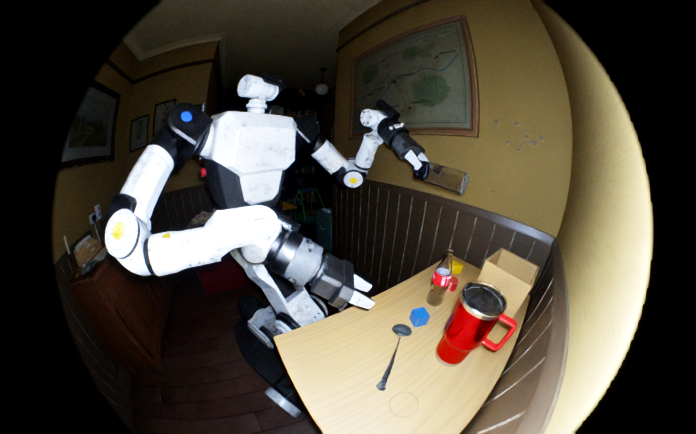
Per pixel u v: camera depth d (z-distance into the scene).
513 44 0.246
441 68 0.595
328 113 3.046
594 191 0.113
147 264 0.159
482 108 0.534
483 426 0.108
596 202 0.104
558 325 0.122
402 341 0.363
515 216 0.545
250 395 0.620
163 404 0.273
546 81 0.230
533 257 0.484
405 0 0.473
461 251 0.788
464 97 0.575
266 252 0.292
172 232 0.204
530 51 0.202
